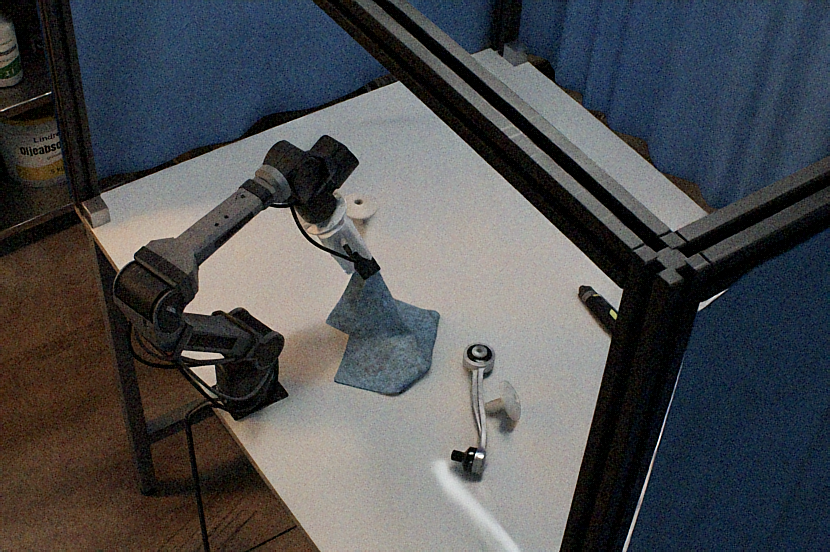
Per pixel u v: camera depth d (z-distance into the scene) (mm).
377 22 1040
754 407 1038
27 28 3174
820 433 1178
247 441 1921
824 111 1975
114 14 2087
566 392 2014
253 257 2193
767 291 893
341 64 2453
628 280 879
